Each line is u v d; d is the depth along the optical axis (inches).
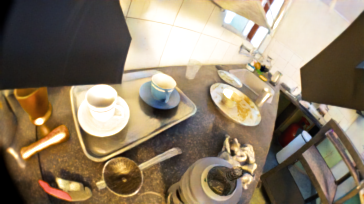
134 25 13.13
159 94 13.31
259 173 12.15
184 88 19.88
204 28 23.85
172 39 19.88
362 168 9.28
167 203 6.28
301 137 52.11
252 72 56.75
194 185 4.00
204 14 21.02
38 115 3.42
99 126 7.94
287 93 63.73
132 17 12.16
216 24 25.66
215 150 12.78
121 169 6.61
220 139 14.48
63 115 6.23
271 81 57.41
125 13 11.07
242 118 20.39
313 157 31.21
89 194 3.57
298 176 54.32
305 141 48.80
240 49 44.69
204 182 4.13
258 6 9.44
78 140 6.03
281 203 29.39
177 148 10.40
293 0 59.39
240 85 32.08
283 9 16.25
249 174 10.45
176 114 14.54
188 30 21.14
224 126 16.82
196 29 22.43
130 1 10.47
